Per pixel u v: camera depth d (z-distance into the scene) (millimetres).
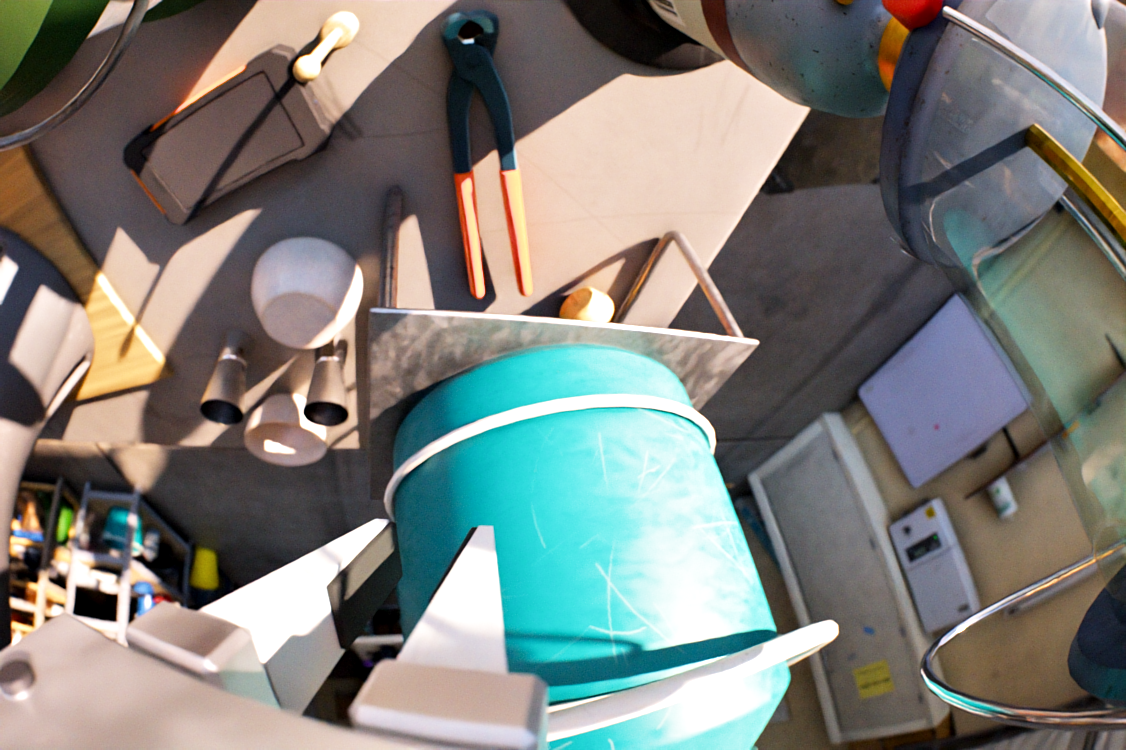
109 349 349
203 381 440
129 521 1793
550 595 192
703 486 243
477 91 272
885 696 1975
